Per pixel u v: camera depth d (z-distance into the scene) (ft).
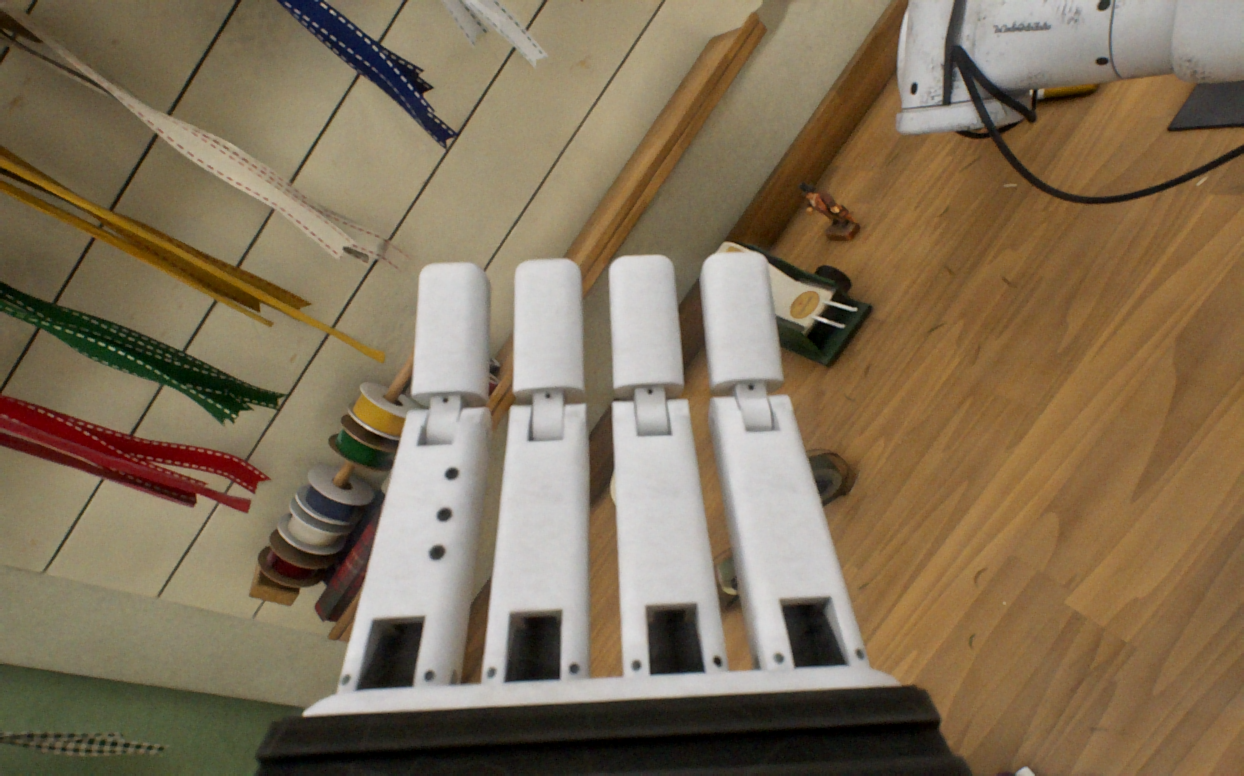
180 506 2.149
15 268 1.723
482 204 2.213
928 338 1.957
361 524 2.328
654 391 0.355
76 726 2.107
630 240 2.598
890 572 1.682
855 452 1.957
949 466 1.701
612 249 2.141
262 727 2.536
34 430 1.666
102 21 1.614
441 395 0.354
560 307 0.364
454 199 2.165
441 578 0.277
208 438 2.106
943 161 2.285
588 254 2.113
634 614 0.265
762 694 0.206
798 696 0.200
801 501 0.301
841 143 2.807
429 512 0.300
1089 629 1.298
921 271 2.111
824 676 0.219
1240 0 0.818
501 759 0.188
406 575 0.278
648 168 2.087
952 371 1.836
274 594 2.165
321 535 2.146
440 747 0.188
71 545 2.046
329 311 2.123
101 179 1.732
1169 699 1.158
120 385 1.937
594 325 2.676
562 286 0.368
